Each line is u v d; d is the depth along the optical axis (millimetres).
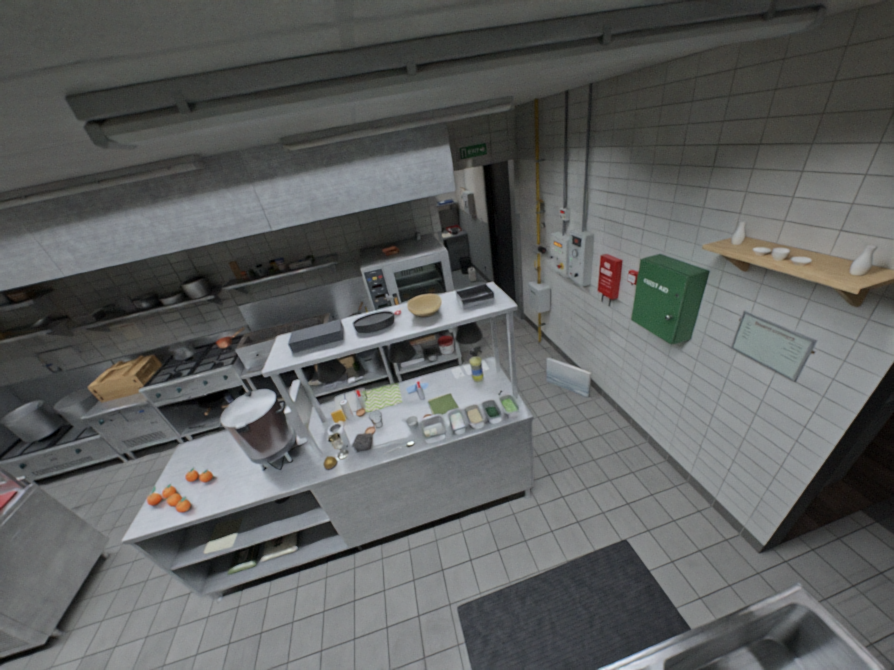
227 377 3318
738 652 1217
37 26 298
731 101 1487
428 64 599
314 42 490
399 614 2007
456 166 3566
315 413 2367
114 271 3282
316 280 3805
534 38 603
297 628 2027
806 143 1273
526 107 3202
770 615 1110
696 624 1747
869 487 2160
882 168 1096
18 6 264
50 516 2267
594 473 2582
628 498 2375
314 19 410
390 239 3777
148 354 3726
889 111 1048
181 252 3344
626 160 2176
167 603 2267
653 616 1802
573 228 2976
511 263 4933
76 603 2358
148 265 3329
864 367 1278
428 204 3689
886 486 2146
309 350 1736
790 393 1568
